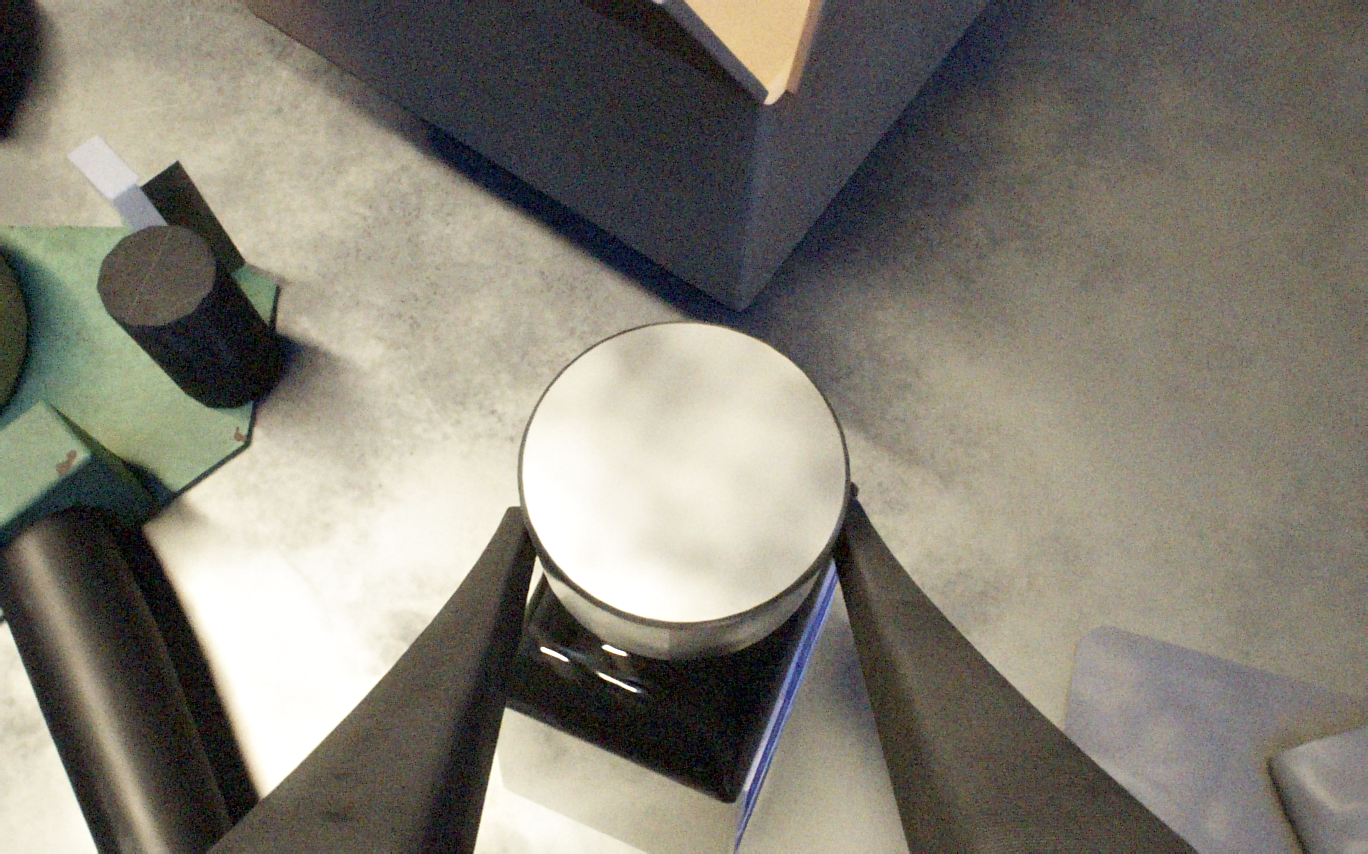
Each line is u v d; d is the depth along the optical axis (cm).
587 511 13.8
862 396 33.8
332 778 9.7
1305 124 37.3
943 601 31.6
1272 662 31.0
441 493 32.7
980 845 8.7
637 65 27.2
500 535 14.9
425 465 33.0
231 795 29.7
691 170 29.6
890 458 33.1
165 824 26.1
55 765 30.0
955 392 33.9
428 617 31.4
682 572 13.5
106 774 26.4
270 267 35.3
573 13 27.1
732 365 14.5
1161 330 34.6
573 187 34.5
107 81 37.8
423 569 31.9
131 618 28.4
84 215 35.9
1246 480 32.9
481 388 33.9
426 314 34.7
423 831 9.2
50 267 34.9
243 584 31.7
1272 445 33.3
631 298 35.0
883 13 28.8
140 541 32.2
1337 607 31.6
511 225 35.9
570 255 35.5
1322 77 38.0
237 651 31.1
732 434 14.1
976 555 32.1
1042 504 32.6
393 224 35.9
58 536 28.6
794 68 24.6
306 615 31.4
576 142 32.1
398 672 11.4
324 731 30.3
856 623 13.9
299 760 30.0
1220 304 34.9
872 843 29.3
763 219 30.4
